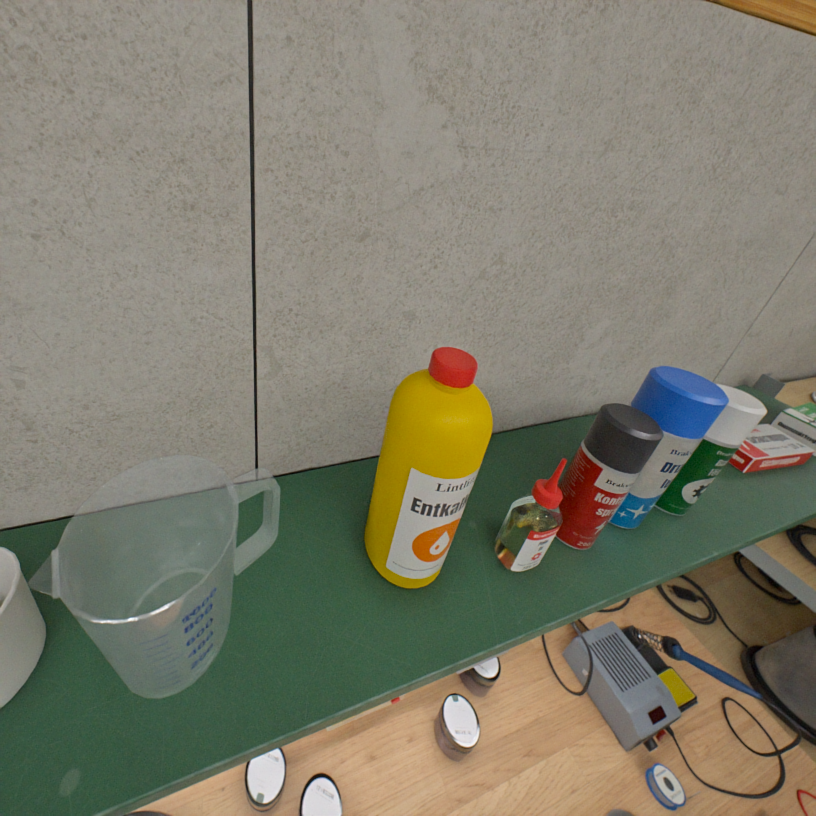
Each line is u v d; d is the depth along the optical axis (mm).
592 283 496
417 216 369
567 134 378
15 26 225
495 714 715
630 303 542
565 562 384
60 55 237
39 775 232
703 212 499
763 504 475
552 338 524
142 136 270
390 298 405
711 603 985
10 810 219
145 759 241
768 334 725
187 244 314
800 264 640
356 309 398
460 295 434
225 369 382
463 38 306
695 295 585
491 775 644
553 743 686
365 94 303
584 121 378
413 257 390
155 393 370
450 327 453
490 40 313
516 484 471
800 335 773
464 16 299
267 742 253
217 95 272
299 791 611
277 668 288
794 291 678
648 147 419
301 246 346
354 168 328
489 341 486
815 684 745
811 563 751
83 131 258
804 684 759
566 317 512
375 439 507
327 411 454
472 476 284
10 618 247
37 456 362
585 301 509
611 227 459
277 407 427
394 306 412
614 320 549
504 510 434
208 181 297
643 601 926
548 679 770
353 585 347
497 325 477
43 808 221
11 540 358
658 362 645
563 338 532
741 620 957
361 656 299
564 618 337
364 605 333
